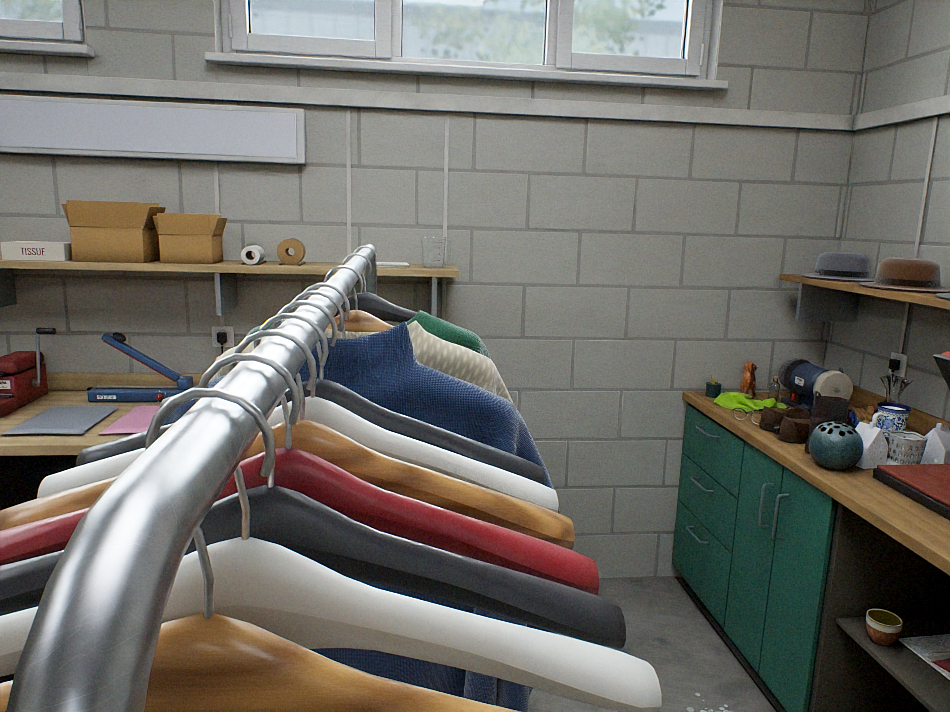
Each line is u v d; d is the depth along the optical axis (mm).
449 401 801
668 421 3051
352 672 256
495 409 810
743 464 2502
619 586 3113
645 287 2919
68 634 135
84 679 132
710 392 2912
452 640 321
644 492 3106
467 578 381
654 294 2929
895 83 2649
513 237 2814
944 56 2411
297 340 352
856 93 2855
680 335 2978
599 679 335
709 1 2797
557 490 3057
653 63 2799
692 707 2352
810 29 2783
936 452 2117
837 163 2904
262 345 340
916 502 1865
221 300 2495
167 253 2459
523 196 2785
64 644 134
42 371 2616
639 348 2968
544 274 2859
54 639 135
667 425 3054
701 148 2827
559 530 516
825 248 2973
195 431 207
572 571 450
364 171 2697
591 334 2932
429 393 796
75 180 2587
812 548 2081
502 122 2719
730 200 2885
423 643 318
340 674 254
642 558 3172
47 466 2574
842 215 2952
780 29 2768
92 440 2154
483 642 324
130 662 138
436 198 2749
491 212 2784
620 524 3124
